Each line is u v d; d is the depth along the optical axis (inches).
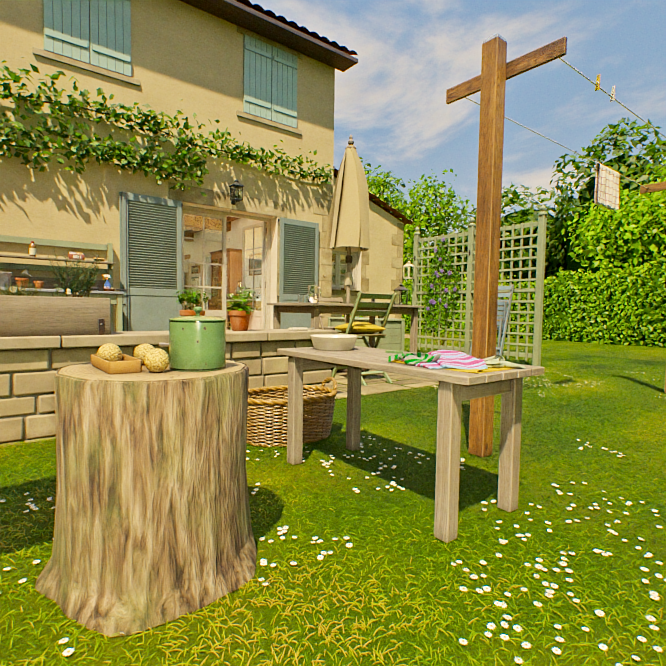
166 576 39.06
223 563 43.04
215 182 277.20
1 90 210.83
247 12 267.50
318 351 75.82
